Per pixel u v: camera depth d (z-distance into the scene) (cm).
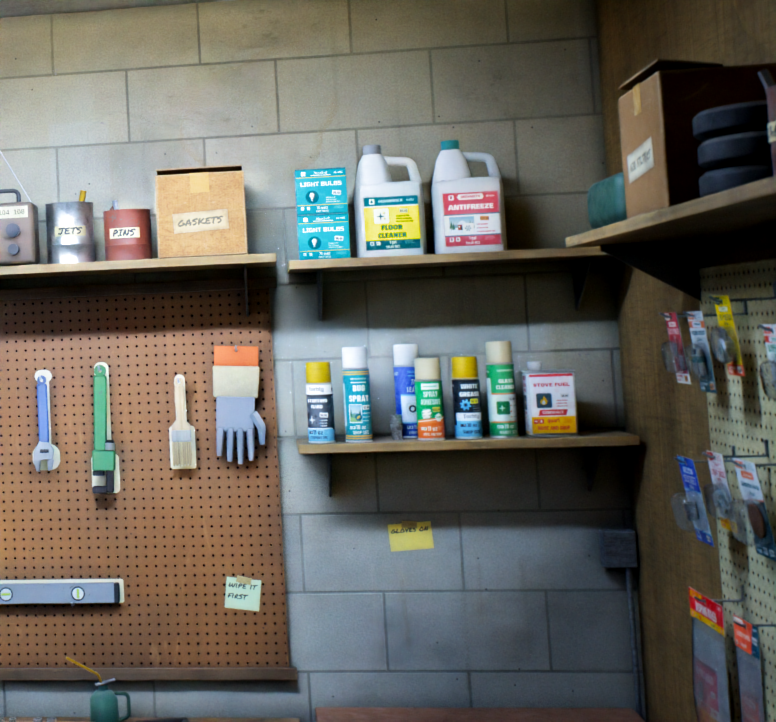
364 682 354.5
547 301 354.1
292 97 368.2
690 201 205.6
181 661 360.7
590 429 350.2
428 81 362.9
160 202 345.9
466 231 338.7
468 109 360.7
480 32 361.7
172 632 361.6
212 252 343.0
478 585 351.8
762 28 242.9
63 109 377.9
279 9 370.5
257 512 360.3
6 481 371.4
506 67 360.0
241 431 358.1
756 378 248.1
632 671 344.5
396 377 351.4
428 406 340.0
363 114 364.9
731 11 257.8
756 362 247.7
